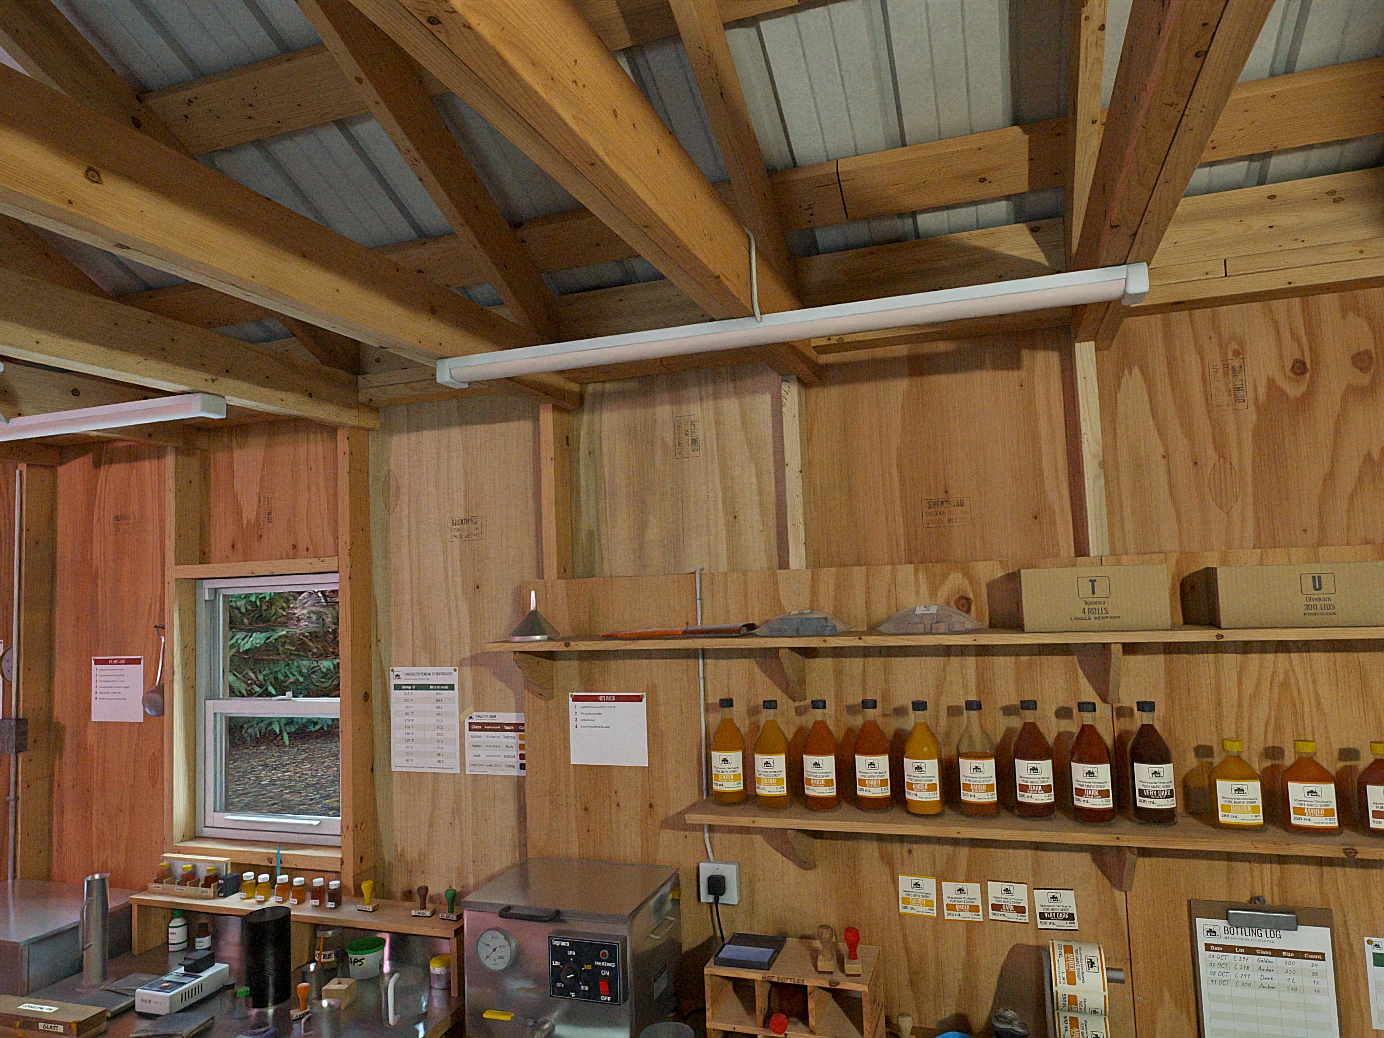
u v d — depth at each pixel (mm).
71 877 2826
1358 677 1665
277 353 2191
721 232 1402
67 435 2820
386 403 2487
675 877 1989
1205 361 1868
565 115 894
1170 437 1881
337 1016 1943
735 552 2177
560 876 1990
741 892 2021
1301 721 1690
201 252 1232
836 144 1872
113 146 1116
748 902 2014
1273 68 1647
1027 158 1805
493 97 853
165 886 2444
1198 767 1741
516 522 2379
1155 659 1776
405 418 2514
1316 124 1674
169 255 1202
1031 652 1852
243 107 1911
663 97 1822
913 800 1773
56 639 2908
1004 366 1998
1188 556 1768
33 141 1022
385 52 1709
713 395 2219
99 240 1145
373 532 2527
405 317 1654
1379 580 1519
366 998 2110
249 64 1857
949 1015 1863
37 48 1713
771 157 1917
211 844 2568
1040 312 1896
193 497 2723
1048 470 1956
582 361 1696
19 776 2803
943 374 2041
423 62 792
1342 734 1668
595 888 1902
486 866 2349
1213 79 866
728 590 2072
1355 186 1765
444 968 2147
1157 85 876
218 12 1770
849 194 1930
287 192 2157
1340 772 1666
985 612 1886
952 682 1899
